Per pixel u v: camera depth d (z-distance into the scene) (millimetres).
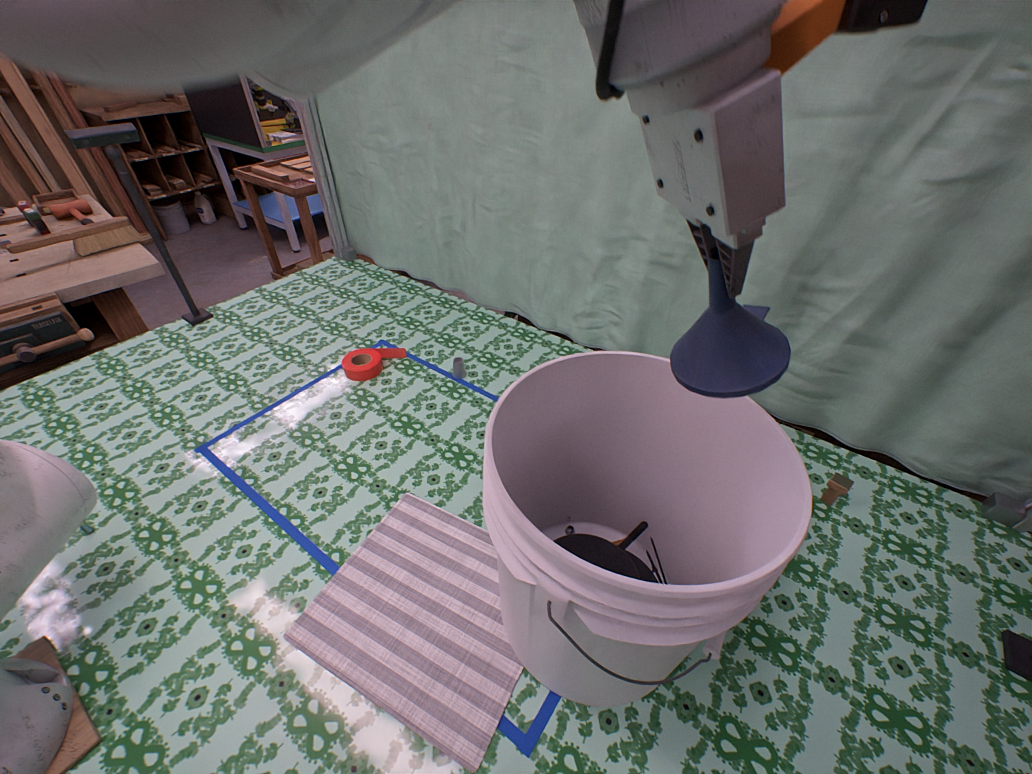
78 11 63
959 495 823
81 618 645
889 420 848
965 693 583
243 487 823
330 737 542
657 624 352
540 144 980
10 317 1181
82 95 3336
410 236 1372
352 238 1572
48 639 624
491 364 1115
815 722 558
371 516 779
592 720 557
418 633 631
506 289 1264
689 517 614
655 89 221
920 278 716
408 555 721
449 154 1138
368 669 596
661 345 1062
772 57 228
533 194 1059
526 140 993
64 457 875
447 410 986
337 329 1231
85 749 524
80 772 516
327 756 529
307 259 3062
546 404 563
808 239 765
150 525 762
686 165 255
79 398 1006
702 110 214
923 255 694
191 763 523
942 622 651
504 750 534
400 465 866
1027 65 542
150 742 537
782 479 436
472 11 905
